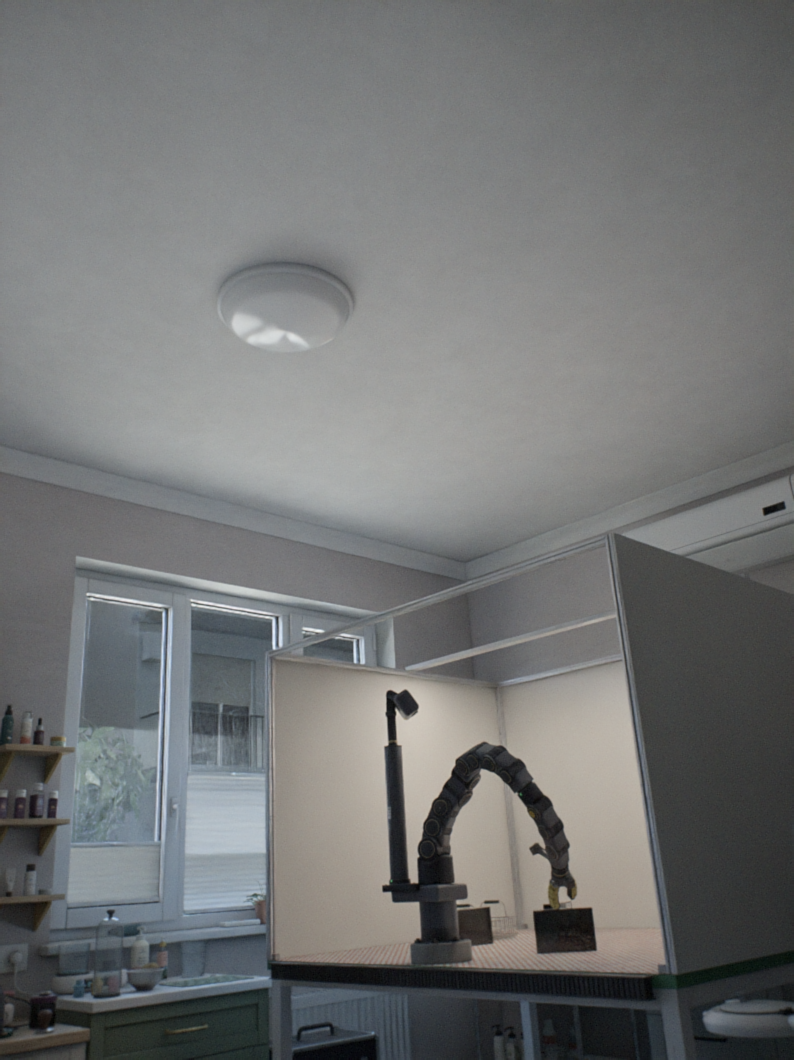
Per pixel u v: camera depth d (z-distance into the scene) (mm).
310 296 2481
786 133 2107
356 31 1790
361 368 2976
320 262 2454
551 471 3836
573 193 2256
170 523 3805
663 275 2593
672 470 3896
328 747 3172
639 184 2239
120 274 2454
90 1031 2602
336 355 2893
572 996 1972
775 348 3002
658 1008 1871
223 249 2381
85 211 2220
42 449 3389
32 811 3019
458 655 3346
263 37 1791
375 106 1967
